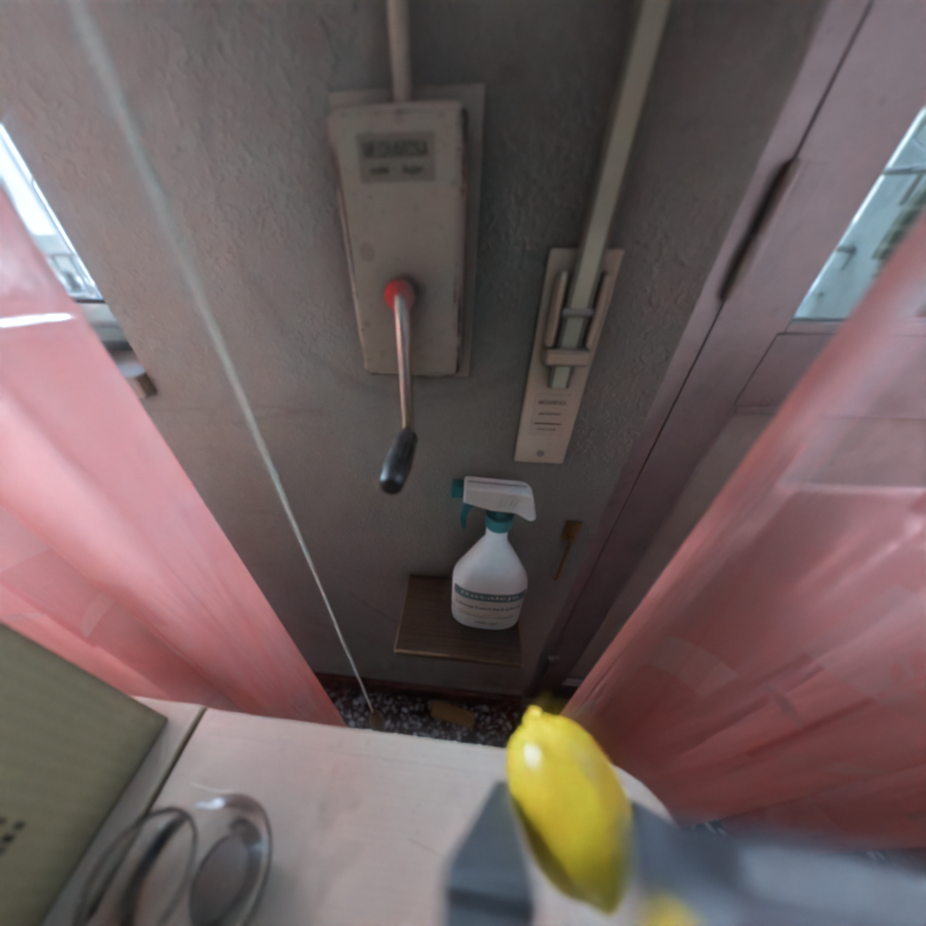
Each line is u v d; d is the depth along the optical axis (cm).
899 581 21.5
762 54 19.5
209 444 43.6
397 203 21.9
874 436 36.9
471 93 21.5
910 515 20.4
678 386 34.1
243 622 36.4
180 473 25.0
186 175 26.1
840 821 49.3
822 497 22.9
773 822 59.2
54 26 21.9
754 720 32.7
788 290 28.2
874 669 23.8
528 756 15.3
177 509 26.2
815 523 23.9
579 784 14.1
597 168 23.3
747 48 19.4
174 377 37.8
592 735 57.5
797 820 55.2
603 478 40.1
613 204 22.6
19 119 25.0
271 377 36.4
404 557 54.6
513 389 34.2
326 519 50.7
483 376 33.7
